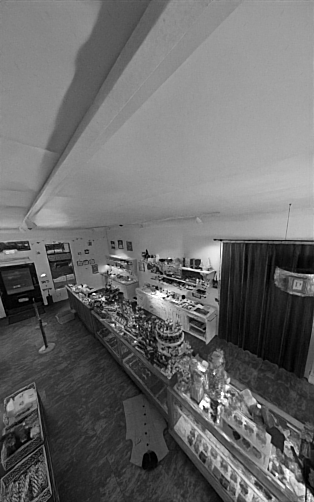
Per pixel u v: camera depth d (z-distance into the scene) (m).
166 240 4.224
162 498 1.423
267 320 2.643
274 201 1.435
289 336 2.497
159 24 0.166
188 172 0.667
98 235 6.569
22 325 4.290
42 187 0.783
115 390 2.418
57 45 0.204
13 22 0.178
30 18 0.175
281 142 0.451
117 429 1.936
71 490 1.486
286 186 0.940
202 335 3.501
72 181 0.709
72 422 2.026
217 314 3.507
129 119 0.332
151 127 0.367
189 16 0.160
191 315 3.438
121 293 3.322
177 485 1.493
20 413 1.787
